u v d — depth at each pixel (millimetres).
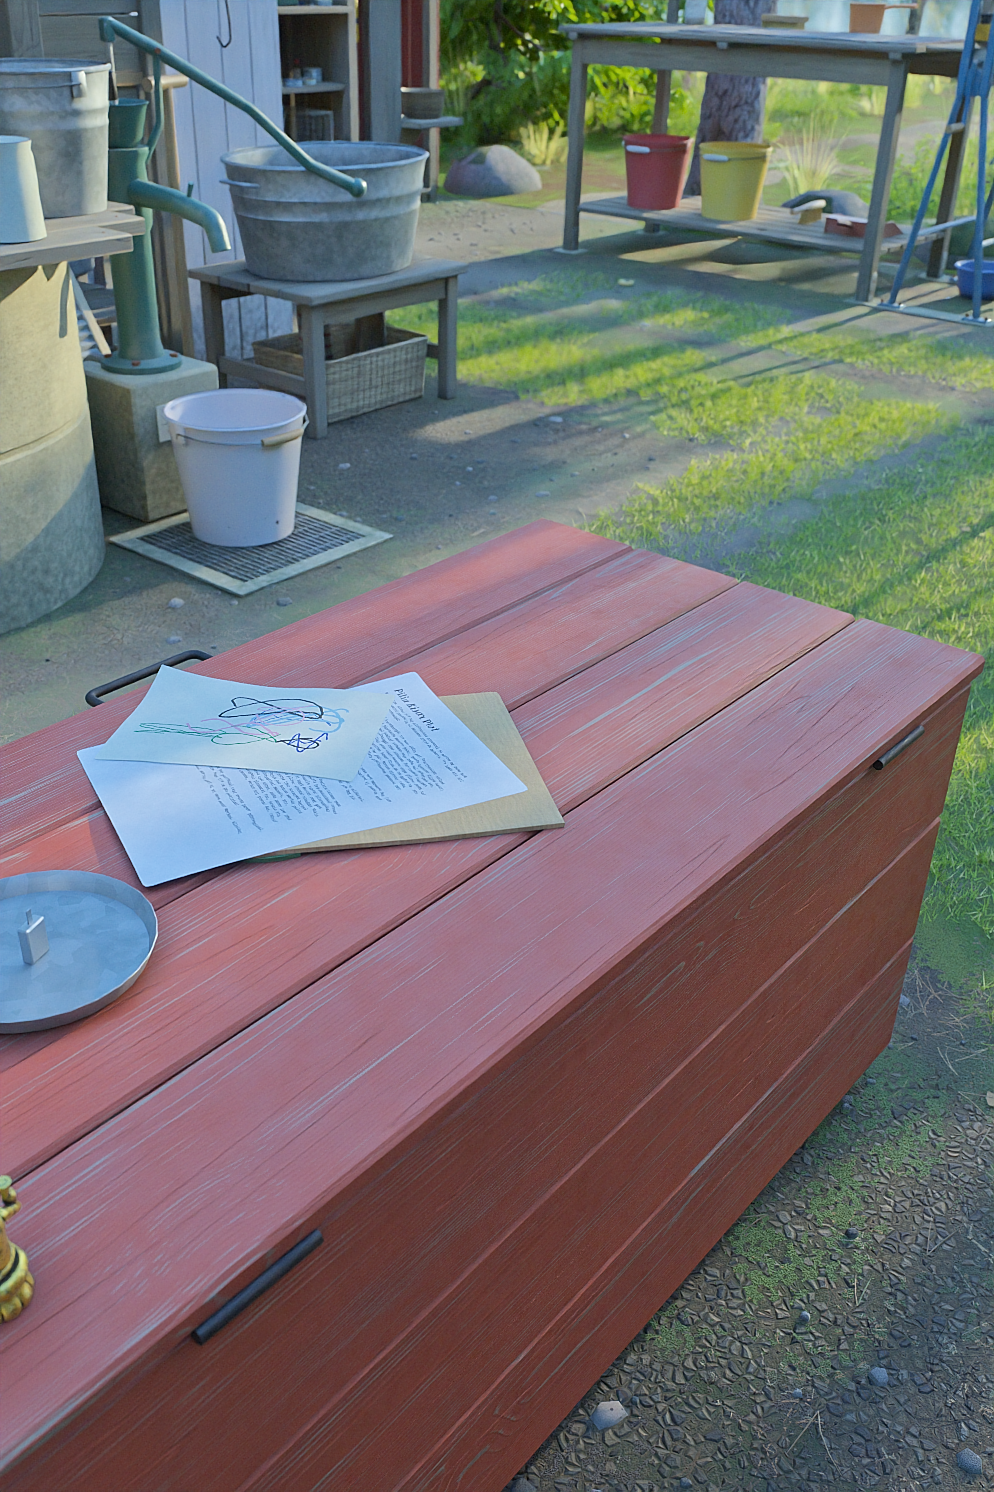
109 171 2679
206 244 3873
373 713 1136
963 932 1753
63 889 916
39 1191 700
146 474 2880
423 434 3520
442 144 8267
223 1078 772
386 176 3318
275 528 2821
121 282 2790
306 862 957
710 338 4470
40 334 2358
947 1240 1330
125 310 2818
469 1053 794
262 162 3552
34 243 2218
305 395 3421
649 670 1226
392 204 3378
